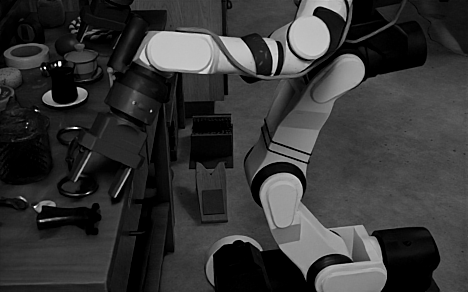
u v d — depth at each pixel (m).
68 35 1.852
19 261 1.150
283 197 1.817
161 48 1.174
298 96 1.719
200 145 3.130
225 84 3.400
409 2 4.922
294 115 1.740
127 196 1.337
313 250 1.982
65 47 1.847
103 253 1.165
